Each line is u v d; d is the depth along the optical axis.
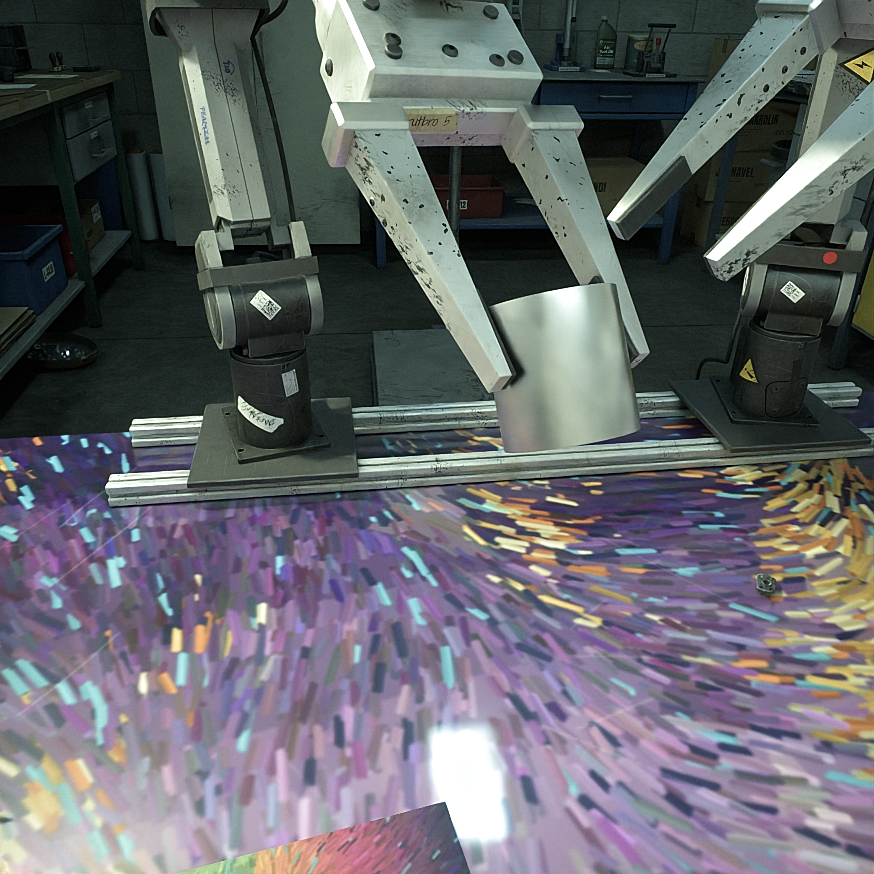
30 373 2.583
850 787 0.408
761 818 0.392
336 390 2.510
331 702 0.453
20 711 0.443
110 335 2.884
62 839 0.376
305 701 0.453
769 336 0.680
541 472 0.667
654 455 0.676
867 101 0.219
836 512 0.633
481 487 0.657
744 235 0.219
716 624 0.516
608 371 0.224
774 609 0.530
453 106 0.270
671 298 3.361
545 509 0.630
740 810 0.396
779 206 0.217
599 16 3.831
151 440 0.703
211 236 0.578
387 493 0.646
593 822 0.389
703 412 0.729
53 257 2.665
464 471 0.656
